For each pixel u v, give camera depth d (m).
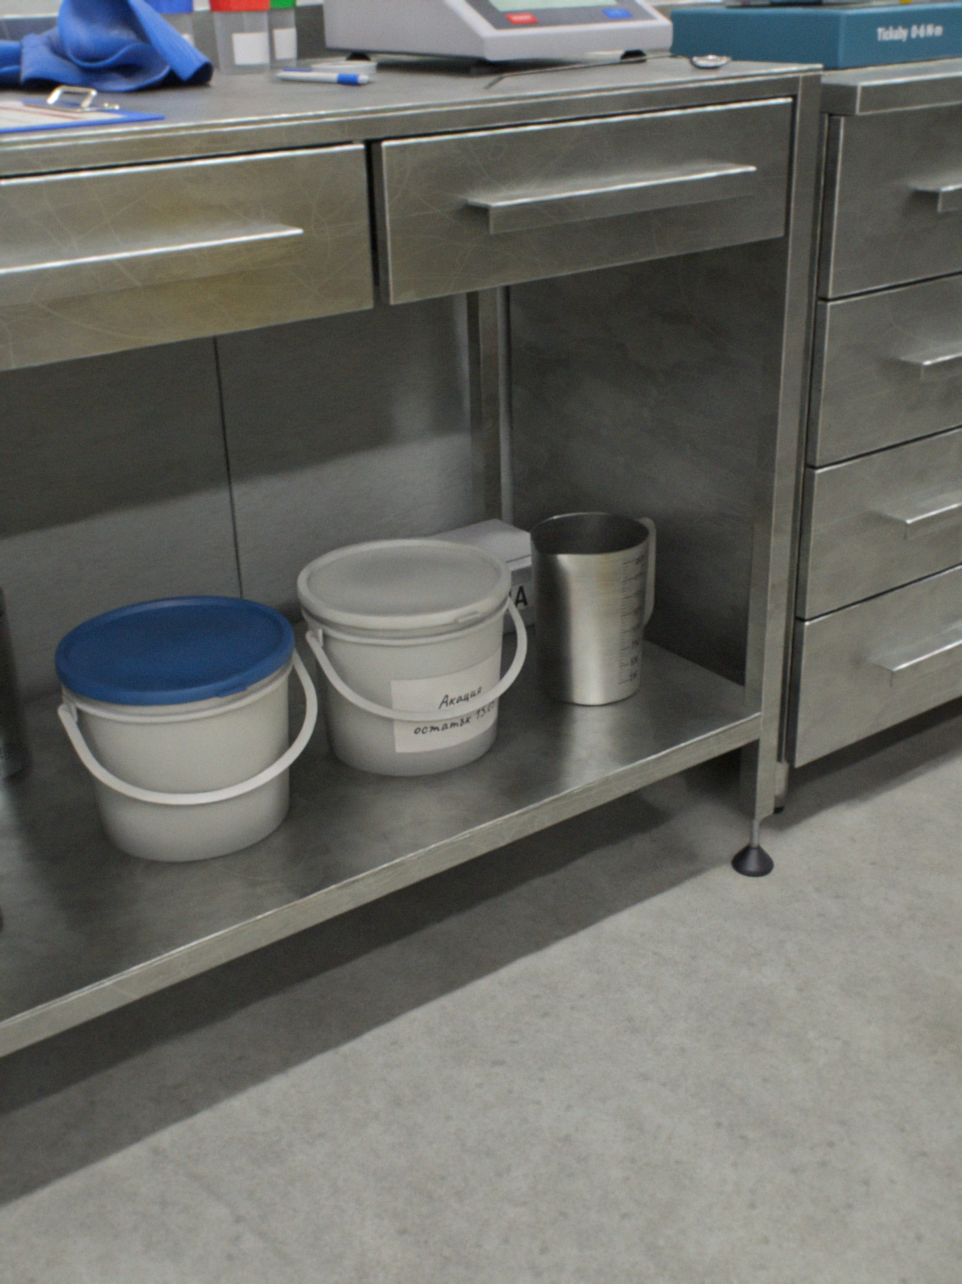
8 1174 1.373
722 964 1.626
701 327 1.729
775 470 1.568
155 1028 1.554
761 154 1.407
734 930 1.681
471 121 1.209
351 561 1.636
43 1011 1.247
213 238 1.087
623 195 1.282
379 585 1.568
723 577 1.814
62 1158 1.389
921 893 1.738
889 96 1.490
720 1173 1.349
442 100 1.191
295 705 1.734
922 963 1.619
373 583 1.573
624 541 1.740
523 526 2.132
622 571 1.642
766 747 1.714
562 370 1.962
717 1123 1.406
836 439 1.647
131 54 1.357
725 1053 1.495
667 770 1.623
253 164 1.110
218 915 1.354
